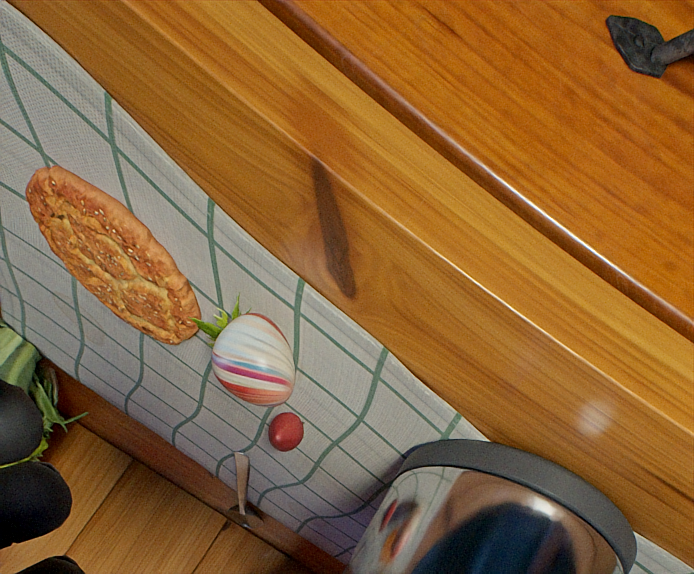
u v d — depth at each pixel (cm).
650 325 24.4
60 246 34.5
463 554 28.2
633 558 31.7
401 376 29.7
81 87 25.3
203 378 42.1
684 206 27.2
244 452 50.3
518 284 23.4
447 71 25.5
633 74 27.5
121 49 22.9
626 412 24.8
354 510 48.6
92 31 23.0
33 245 38.6
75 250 34.3
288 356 30.3
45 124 28.4
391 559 29.6
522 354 24.8
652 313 27.1
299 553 69.8
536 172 25.9
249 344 29.3
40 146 30.0
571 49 26.9
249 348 29.4
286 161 22.9
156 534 70.3
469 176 25.9
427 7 25.6
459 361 27.0
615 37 27.2
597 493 29.3
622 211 26.6
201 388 43.7
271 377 29.9
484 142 25.5
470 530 28.5
